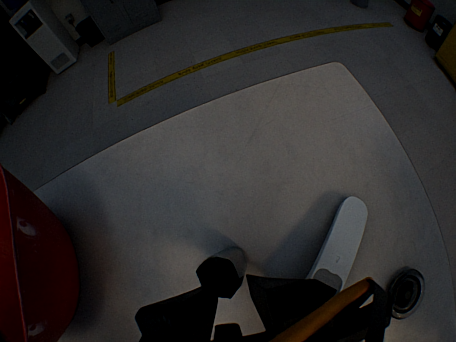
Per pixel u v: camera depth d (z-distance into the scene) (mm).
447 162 963
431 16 1234
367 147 253
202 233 245
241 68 1357
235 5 1659
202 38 1523
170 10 1774
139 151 291
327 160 254
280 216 240
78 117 1433
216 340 67
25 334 81
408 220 214
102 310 222
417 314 168
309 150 261
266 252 229
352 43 1354
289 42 1403
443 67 1166
